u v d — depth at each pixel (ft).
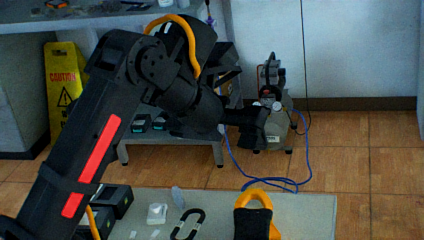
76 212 1.929
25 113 10.155
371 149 9.163
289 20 9.806
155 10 8.151
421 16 8.944
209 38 2.199
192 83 2.198
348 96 10.283
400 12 9.251
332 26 9.668
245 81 10.660
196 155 9.809
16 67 9.893
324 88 10.321
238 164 9.354
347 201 8.065
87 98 1.972
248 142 2.316
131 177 9.487
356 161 8.922
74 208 1.923
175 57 2.121
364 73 9.971
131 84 1.989
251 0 9.789
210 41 2.208
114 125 1.968
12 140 10.080
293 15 9.740
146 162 9.849
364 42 9.673
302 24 9.376
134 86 2.002
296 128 10.103
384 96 10.104
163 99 2.151
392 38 9.513
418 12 9.177
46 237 1.858
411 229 7.352
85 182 1.931
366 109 10.300
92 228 2.209
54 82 10.522
